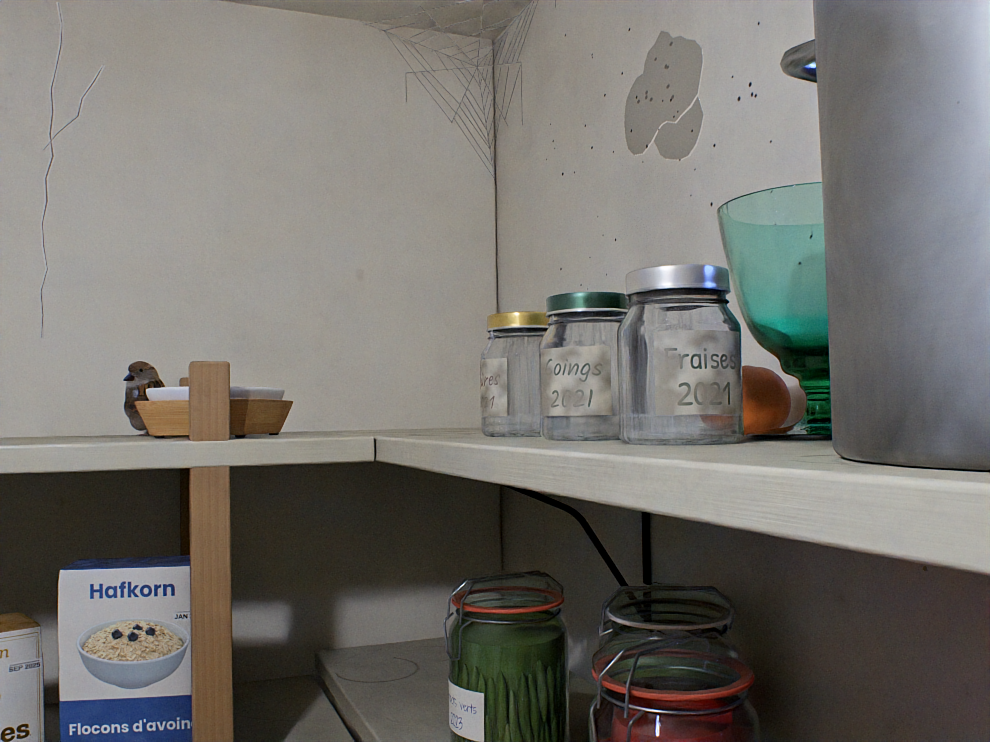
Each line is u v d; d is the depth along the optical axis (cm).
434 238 122.4
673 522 83.6
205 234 111.2
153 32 109.8
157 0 110.1
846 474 26.3
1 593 101.1
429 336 121.6
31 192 104.0
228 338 111.8
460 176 124.2
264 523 112.5
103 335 106.4
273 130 114.9
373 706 91.5
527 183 116.1
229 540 76.3
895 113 27.7
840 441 32.1
